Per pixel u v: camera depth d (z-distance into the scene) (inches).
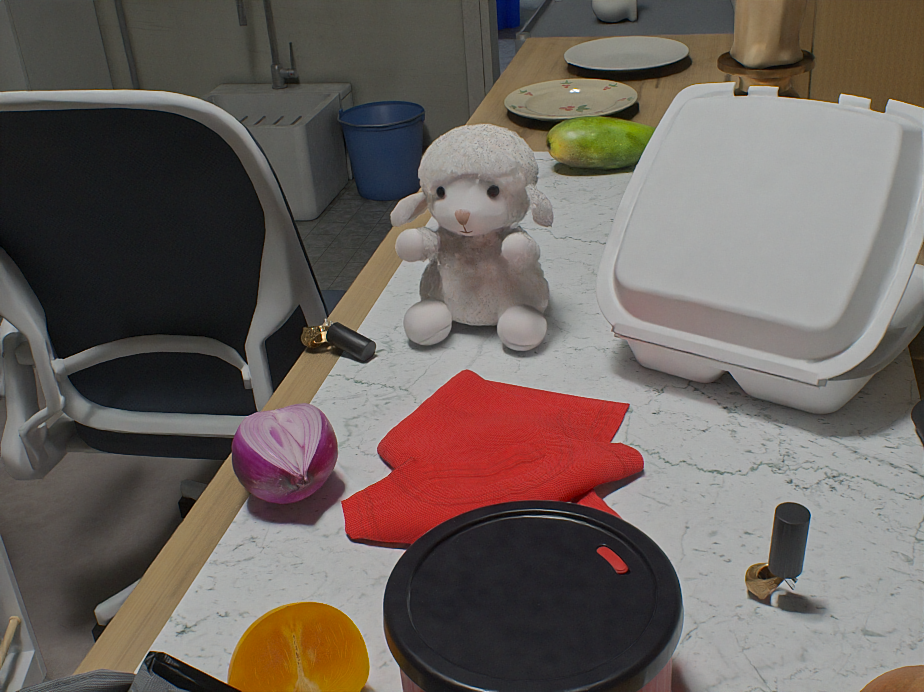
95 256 59.11
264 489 28.65
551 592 21.75
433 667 20.05
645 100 59.56
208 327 62.43
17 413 64.98
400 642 20.68
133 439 66.59
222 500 30.30
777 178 31.31
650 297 32.18
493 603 21.61
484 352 36.43
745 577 25.26
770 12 39.17
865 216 29.79
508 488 27.99
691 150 33.00
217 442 65.43
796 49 40.31
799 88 54.57
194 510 29.99
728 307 30.74
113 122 51.19
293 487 28.36
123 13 147.95
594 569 22.25
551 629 20.86
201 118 49.07
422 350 36.86
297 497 29.02
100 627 74.84
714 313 31.10
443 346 37.00
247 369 58.26
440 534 23.38
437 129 154.21
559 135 49.33
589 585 21.85
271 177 51.67
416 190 149.19
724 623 24.75
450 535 23.44
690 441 31.08
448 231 36.92
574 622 20.97
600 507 27.88
